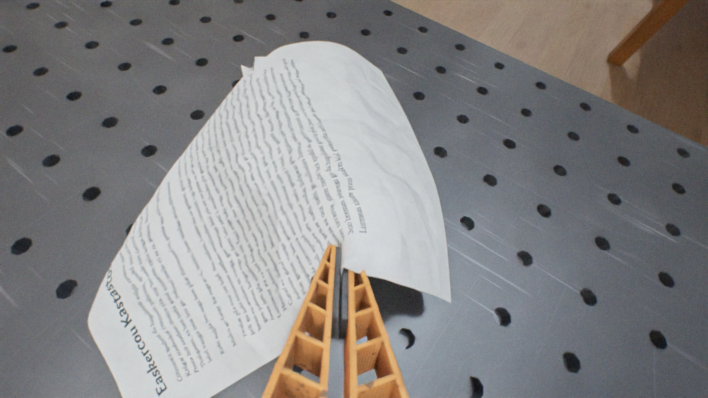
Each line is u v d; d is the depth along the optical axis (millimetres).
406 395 61
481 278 209
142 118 250
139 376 160
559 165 263
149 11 317
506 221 232
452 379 178
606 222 239
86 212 208
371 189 124
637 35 1624
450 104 288
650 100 1653
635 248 230
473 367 182
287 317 133
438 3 1939
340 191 120
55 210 207
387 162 154
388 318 191
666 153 280
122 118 248
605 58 1804
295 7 341
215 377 153
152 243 168
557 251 223
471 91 299
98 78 267
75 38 288
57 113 245
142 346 162
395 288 201
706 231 243
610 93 1653
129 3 320
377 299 196
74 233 200
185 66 283
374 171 137
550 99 303
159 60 284
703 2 2242
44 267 189
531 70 322
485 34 1819
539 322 198
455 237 222
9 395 158
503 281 209
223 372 152
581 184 255
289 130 156
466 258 215
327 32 324
